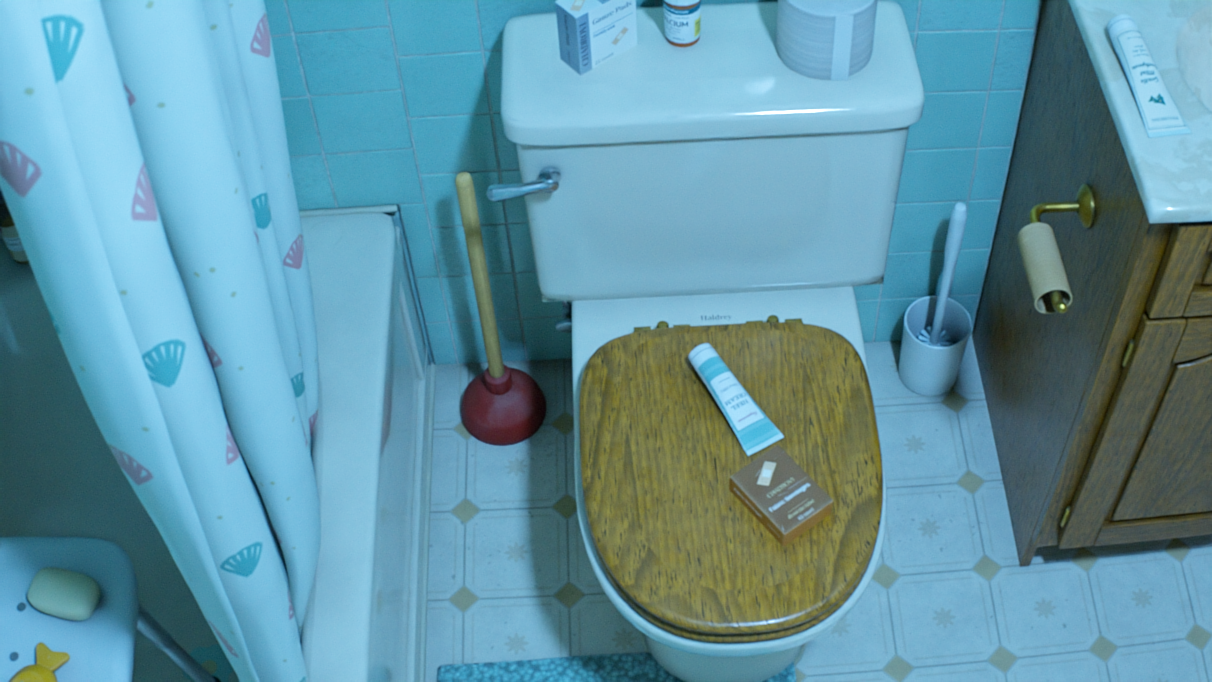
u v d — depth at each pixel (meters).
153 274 1.047
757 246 1.905
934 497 2.237
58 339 2.099
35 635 1.595
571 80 1.744
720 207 1.843
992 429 2.304
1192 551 2.150
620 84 1.737
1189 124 1.546
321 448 1.873
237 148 1.319
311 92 1.947
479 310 2.153
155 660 2.022
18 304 2.074
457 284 2.269
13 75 0.801
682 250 1.906
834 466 1.757
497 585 2.172
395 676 1.930
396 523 2.035
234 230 1.217
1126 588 2.118
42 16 0.844
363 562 1.767
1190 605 2.092
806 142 1.757
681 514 1.725
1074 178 1.793
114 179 0.966
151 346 1.088
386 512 1.961
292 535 1.555
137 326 1.067
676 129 1.717
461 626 2.131
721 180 1.804
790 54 1.725
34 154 0.848
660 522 1.719
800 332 1.881
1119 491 1.940
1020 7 1.873
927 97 1.997
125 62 1.049
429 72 1.930
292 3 1.826
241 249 1.238
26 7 0.768
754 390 1.829
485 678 2.065
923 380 2.320
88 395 1.043
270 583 1.428
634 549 1.699
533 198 1.829
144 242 1.021
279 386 1.390
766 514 1.686
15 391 2.095
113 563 1.652
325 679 1.669
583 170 1.782
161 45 1.045
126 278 1.027
